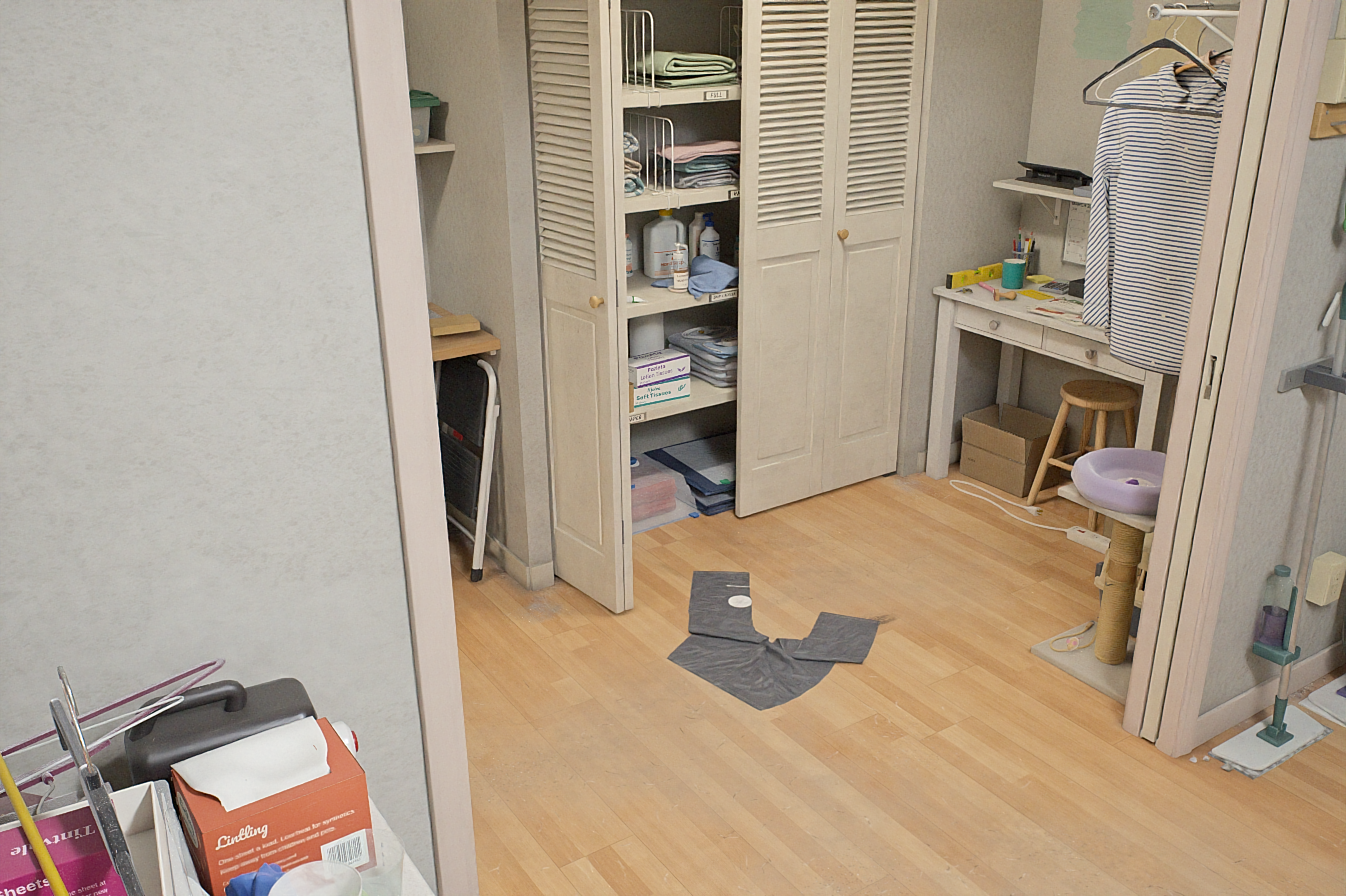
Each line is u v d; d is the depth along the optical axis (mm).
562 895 2511
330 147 1332
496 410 3635
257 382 1369
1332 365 2747
